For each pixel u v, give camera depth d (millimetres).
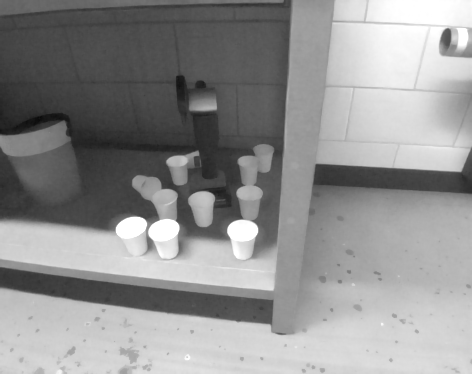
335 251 993
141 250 742
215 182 850
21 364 700
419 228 1068
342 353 724
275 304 693
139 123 1235
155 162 1109
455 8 875
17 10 398
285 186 509
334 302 840
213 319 806
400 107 1069
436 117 1071
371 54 985
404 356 711
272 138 1201
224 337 765
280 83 1078
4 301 844
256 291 675
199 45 1038
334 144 1182
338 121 1129
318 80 407
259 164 1024
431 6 883
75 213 884
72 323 794
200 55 1056
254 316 812
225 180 926
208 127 760
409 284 879
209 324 795
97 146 1219
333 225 1092
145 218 863
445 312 800
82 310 827
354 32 955
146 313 821
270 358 720
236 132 1206
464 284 870
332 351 729
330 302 841
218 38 1018
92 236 806
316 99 422
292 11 365
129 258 746
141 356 726
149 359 720
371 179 1248
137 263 731
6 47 1115
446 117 1065
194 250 764
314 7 359
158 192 839
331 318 801
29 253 757
